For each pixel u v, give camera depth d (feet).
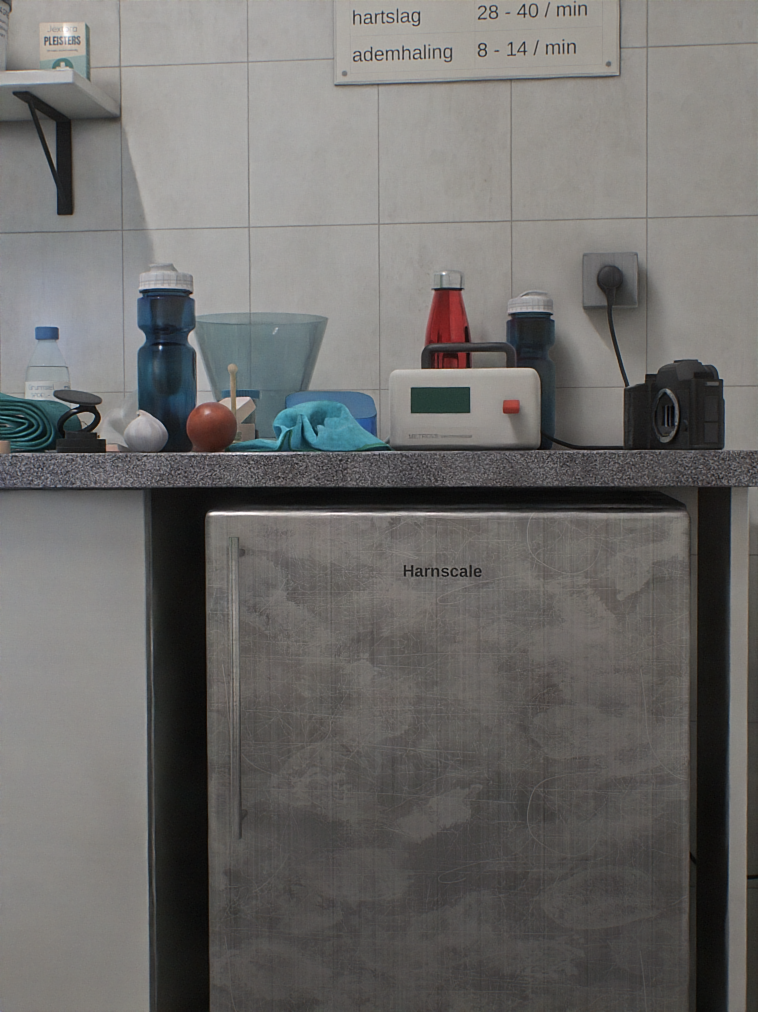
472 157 7.499
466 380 6.632
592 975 5.587
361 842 5.673
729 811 5.599
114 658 5.864
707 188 7.365
